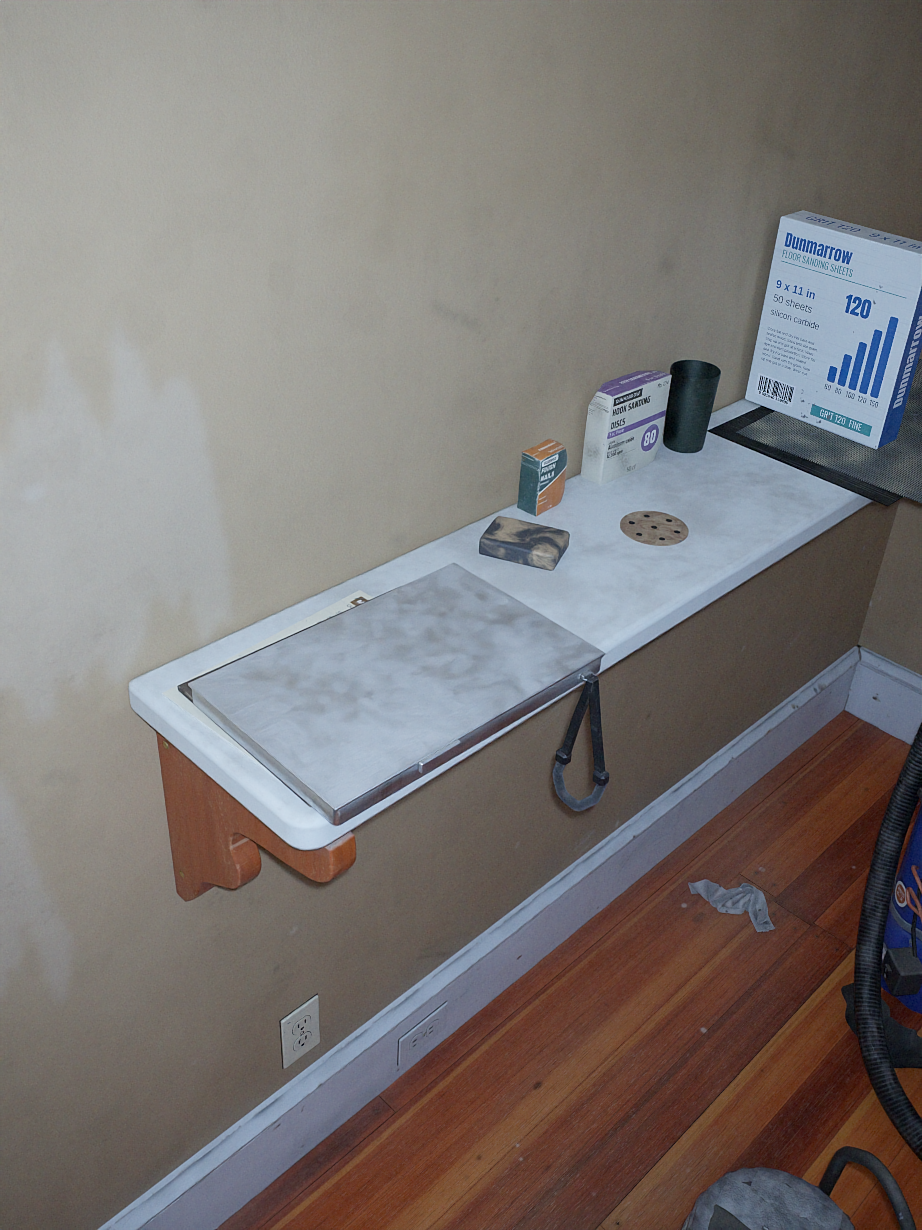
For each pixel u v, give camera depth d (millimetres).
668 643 2104
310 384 1218
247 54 1003
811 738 2853
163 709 1171
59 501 1060
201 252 1055
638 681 2082
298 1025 1741
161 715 1171
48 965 1311
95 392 1039
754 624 2352
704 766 2468
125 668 1203
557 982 2211
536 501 1518
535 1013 2151
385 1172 1884
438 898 1897
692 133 1503
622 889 2397
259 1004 1653
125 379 1055
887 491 1637
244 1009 1631
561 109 1310
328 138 1101
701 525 1533
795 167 1718
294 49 1034
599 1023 2139
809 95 1662
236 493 1209
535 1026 2127
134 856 1335
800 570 2404
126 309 1025
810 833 2578
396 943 1861
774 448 1736
